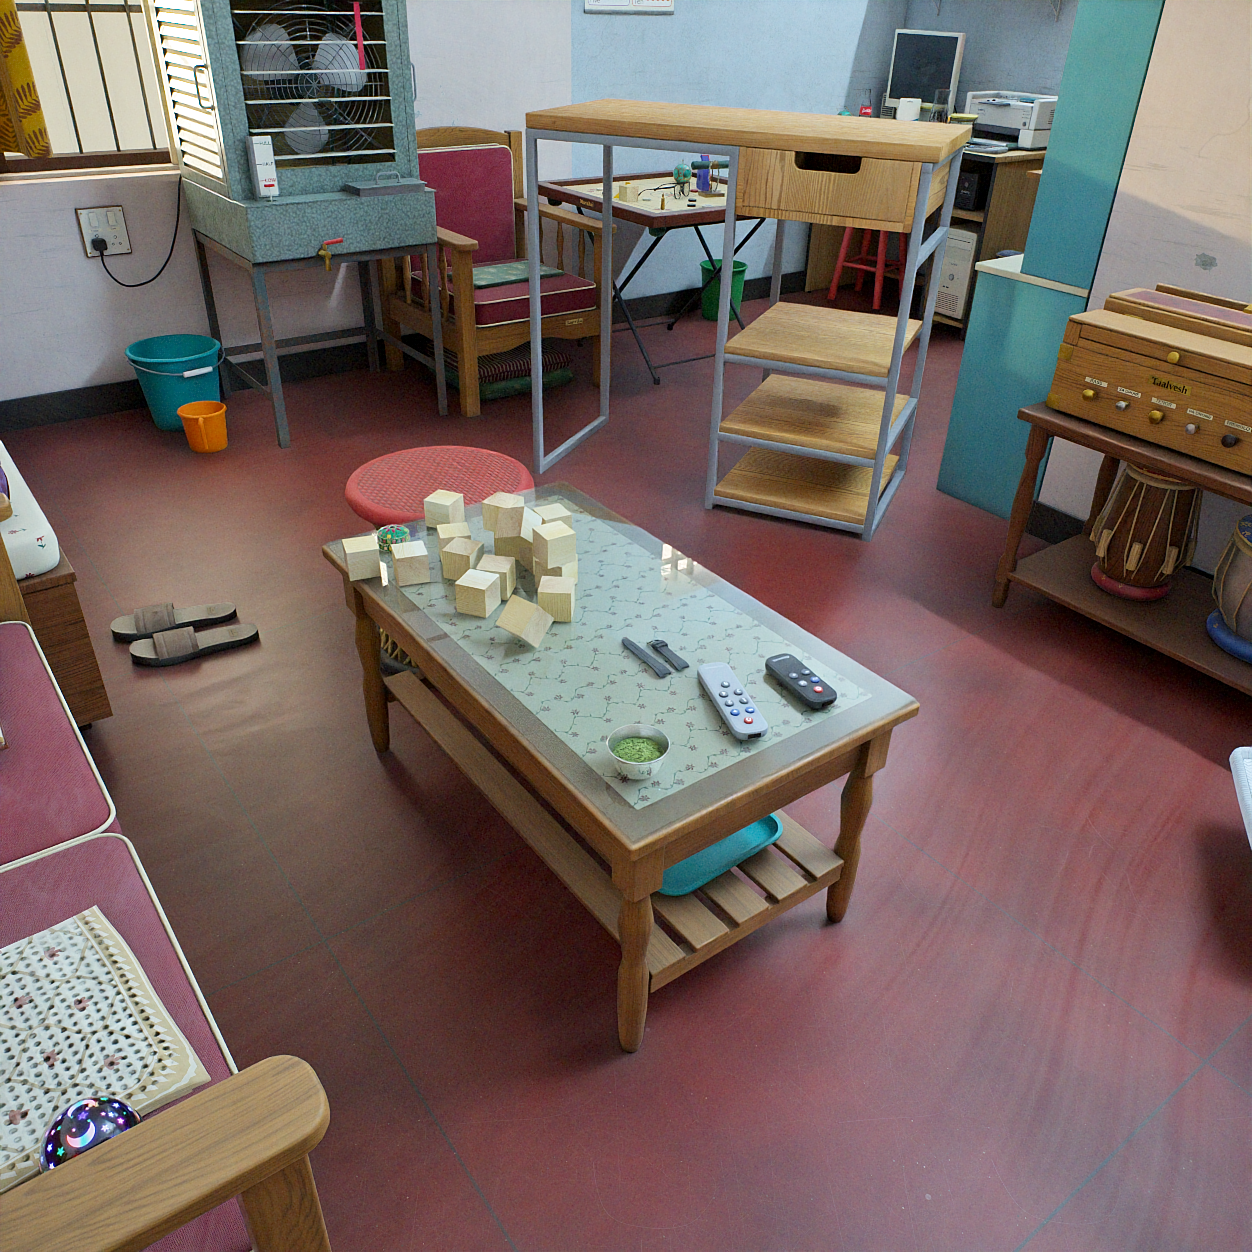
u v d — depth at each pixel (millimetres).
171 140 3281
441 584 1671
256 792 1881
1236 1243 1245
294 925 1620
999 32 4429
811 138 2379
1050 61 4292
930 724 2115
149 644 2237
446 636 1541
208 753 1970
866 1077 1422
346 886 1693
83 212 3151
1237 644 2152
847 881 1598
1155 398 2064
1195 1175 1316
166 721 2050
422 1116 1355
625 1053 1443
